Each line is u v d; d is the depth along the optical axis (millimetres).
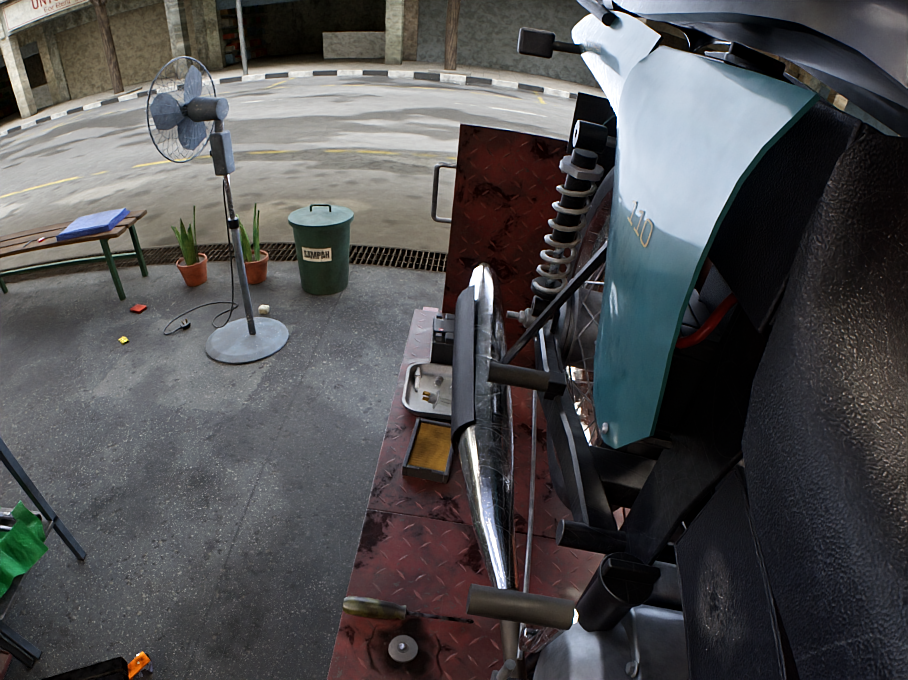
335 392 2066
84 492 1831
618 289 314
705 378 309
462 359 688
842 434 155
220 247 2858
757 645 232
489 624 784
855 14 53
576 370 851
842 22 60
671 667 335
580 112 579
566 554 846
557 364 573
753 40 205
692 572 318
